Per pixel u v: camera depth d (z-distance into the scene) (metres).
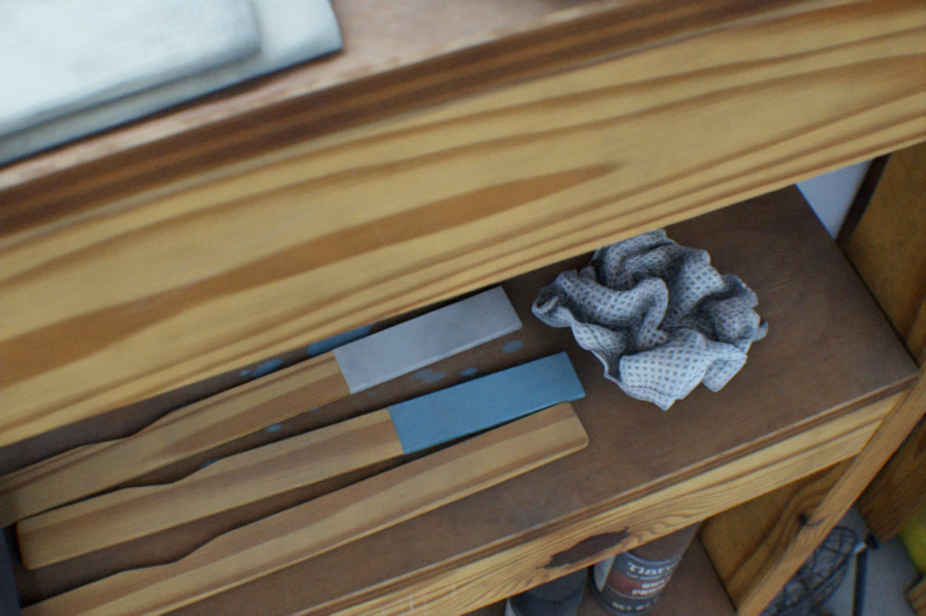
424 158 0.274
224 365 0.317
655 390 0.544
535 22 0.248
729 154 0.326
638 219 0.337
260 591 0.525
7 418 0.297
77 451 0.559
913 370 0.586
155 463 0.556
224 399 0.575
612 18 0.255
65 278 0.259
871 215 0.589
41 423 0.306
